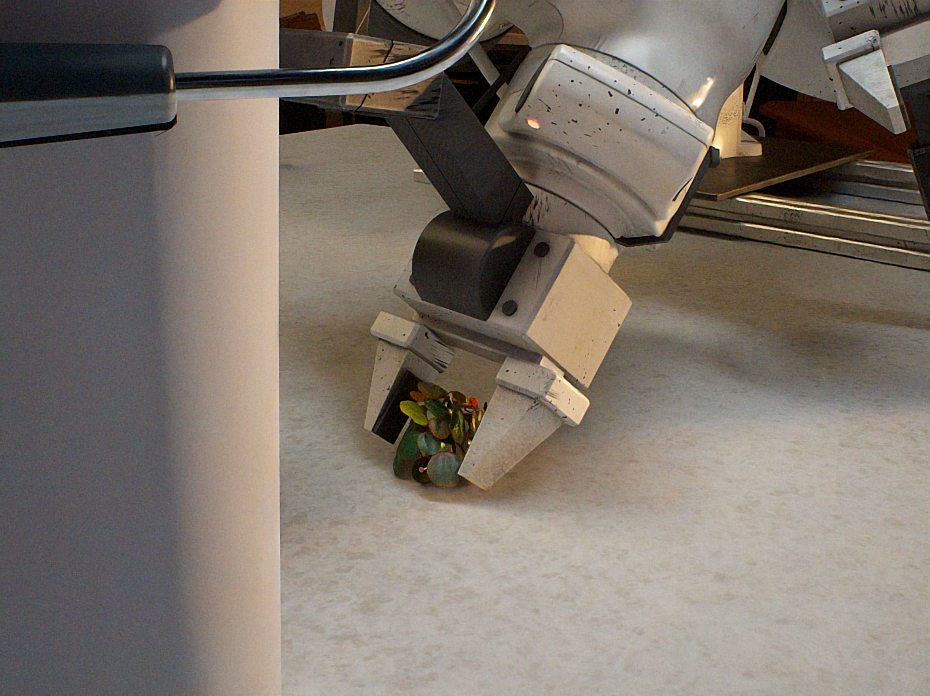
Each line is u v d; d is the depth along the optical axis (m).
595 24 0.414
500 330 0.397
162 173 0.178
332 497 0.409
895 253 0.723
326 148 1.230
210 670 0.222
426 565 0.362
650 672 0.305
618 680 0.301
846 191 0.958
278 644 0.243
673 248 0.774
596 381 0.523
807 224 0.763
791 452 0.444
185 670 0.219
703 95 0.419
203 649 0.219
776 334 0.589
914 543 0.372
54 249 0.177
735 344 0.574
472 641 0.320
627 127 0.358
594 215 0.413
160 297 0.186
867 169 0.939
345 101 0.326
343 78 0.168
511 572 0.357
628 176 0.387
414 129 0.375
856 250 0.741
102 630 0.209
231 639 0.223
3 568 0.198
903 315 0.621
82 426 0.191
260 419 0.211
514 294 0.398
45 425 0.189
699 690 0.296
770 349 0.566
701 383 0.520
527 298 0.394
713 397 0.503
